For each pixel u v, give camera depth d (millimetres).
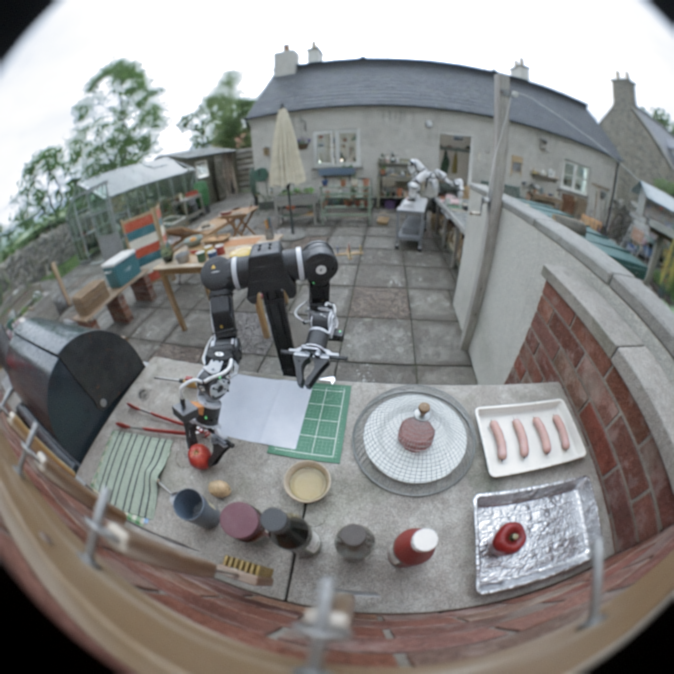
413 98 5077
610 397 443
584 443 493
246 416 656
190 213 6647
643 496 220
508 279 1427
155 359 829
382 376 1952
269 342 2298
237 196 9980
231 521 345
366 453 524
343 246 4170
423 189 5928
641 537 157
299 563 355
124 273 2479
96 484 389
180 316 2363
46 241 4886
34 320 590
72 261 5572
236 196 10021
